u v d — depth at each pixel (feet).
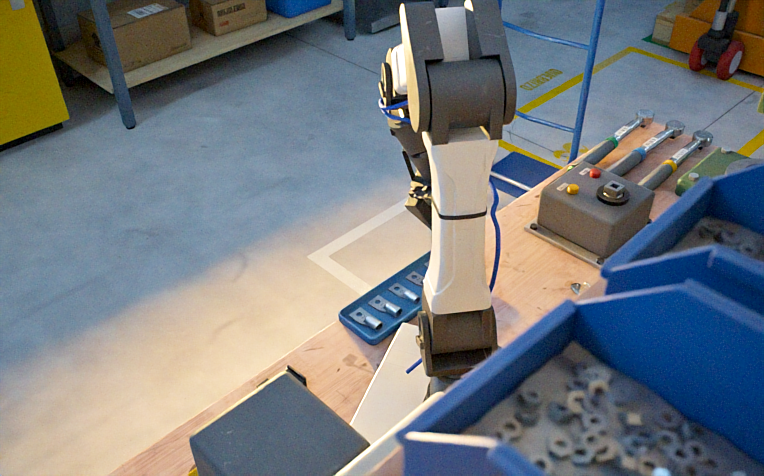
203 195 8.988
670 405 0.830
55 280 7.785
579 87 11.052
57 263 8.009
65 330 7.188
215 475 1.749
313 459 1.744
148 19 10.324
